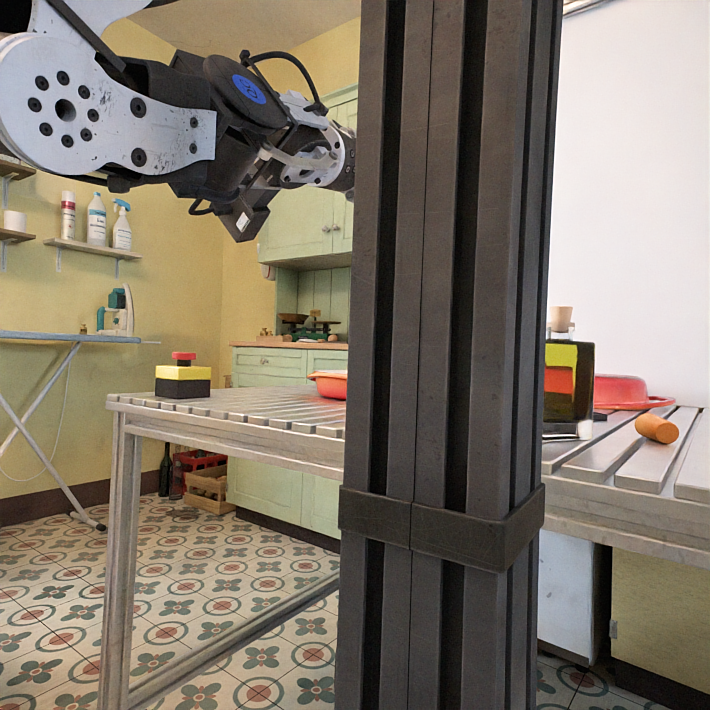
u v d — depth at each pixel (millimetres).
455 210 171
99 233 2477
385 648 181
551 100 201
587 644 1312
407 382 178
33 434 2373
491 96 164
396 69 193
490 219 163
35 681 1278
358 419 189
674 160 1140
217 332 3176
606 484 424
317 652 1417
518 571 182
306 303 2725
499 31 163
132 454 897
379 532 181
